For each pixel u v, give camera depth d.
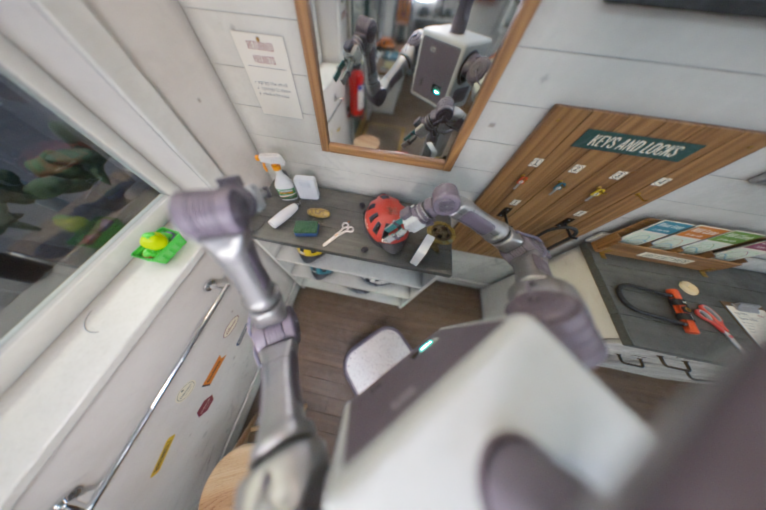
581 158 0.569
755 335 0.686
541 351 0.202
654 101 0.447
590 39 0.387
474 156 0.648
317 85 0.534
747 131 0.448
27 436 0.378
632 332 0.676
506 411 0.175
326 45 0.466
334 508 0.143
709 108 0.439
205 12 0.466
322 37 0.455
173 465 0.720
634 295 0.749
